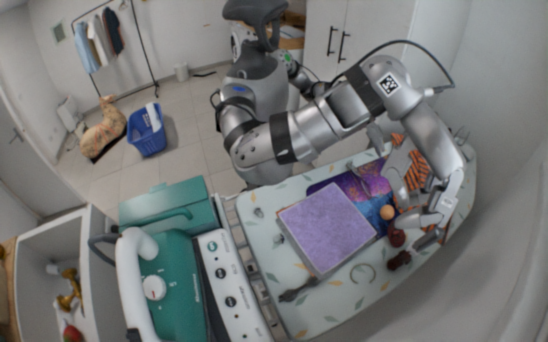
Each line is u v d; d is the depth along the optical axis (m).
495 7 0.256
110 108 1.757
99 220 0.500
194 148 1.865
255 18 0.322
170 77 2.793
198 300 0.248
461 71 0.664
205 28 2.436
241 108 0.308
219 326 0.248
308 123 0.217
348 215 0.485
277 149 0.225
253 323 0.255
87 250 0.390
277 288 0.392
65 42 1.430
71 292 0.492
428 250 0.416
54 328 0.326
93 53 1.612
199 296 0.256
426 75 0.693
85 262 0.368
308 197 0.520
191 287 0.247
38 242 0.420
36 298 0.320
